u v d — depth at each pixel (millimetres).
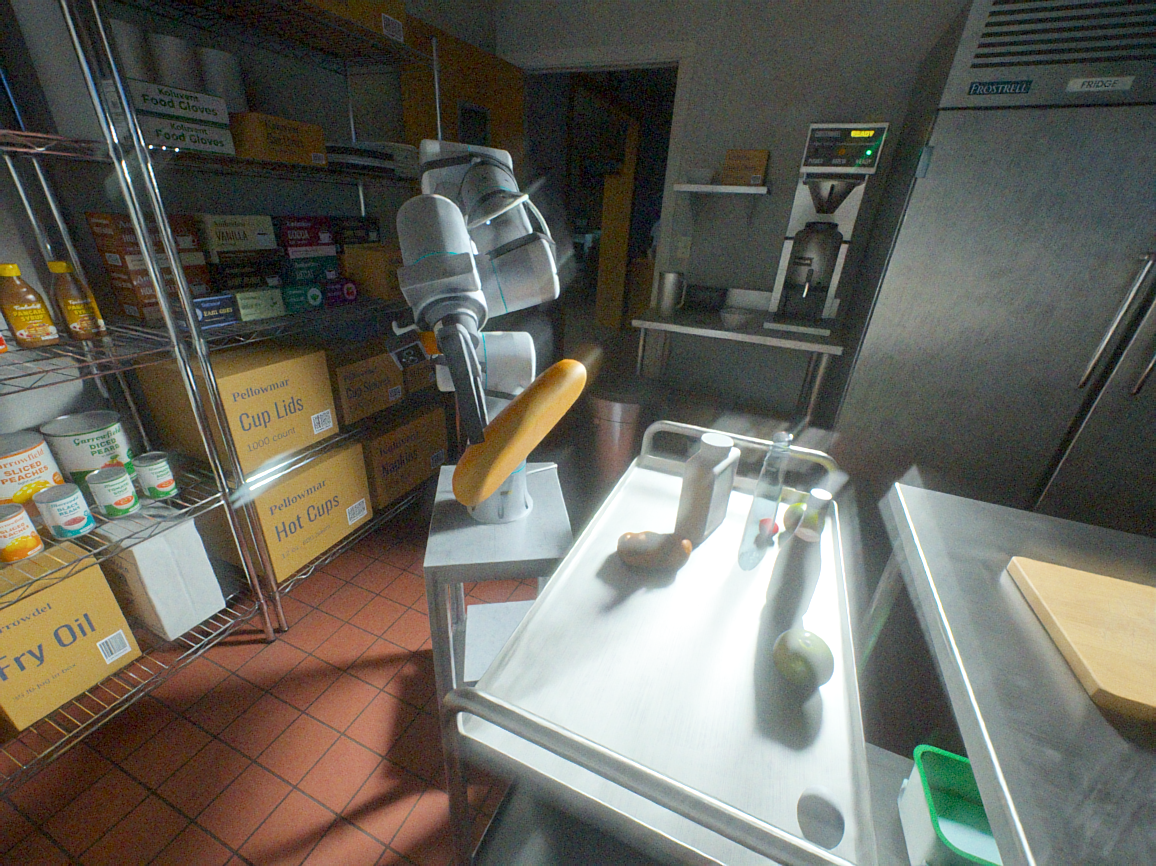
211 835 1139
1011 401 1719
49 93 1146
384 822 1177
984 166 1515
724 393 2959
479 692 470
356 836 1149
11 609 1091
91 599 1221
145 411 1552
